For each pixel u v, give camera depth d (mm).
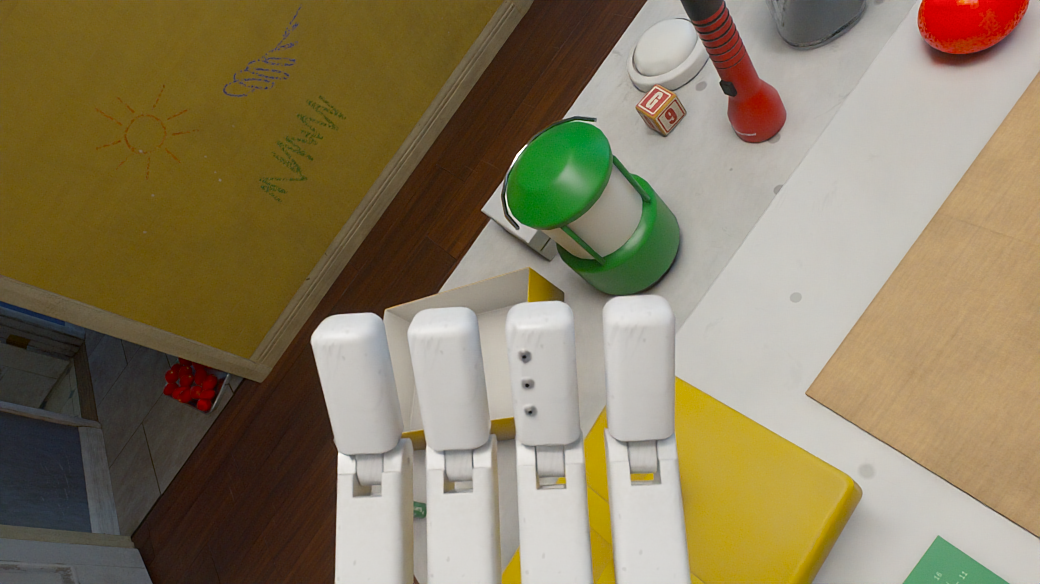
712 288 471
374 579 127
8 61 1398
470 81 2107
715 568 331
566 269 616
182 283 1843
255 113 1756
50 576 1812
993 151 391
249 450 2021
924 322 375
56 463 2411
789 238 451
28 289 1601
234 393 2221
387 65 1923
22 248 1568
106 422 2741
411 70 1977
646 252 504
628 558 125
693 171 575
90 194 1605
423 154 2123
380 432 129
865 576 345
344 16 1784
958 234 384
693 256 538
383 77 1933
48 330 3185
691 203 561
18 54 1403
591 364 554
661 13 687
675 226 533
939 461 343
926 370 364
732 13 626
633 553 125
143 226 1712
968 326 361
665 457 130
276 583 1694
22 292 1596
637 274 518
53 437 2526
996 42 406
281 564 1713
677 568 123
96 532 2229
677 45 610
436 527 129
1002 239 369
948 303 372
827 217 441
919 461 348
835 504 311
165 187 1702
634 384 122
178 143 1674
